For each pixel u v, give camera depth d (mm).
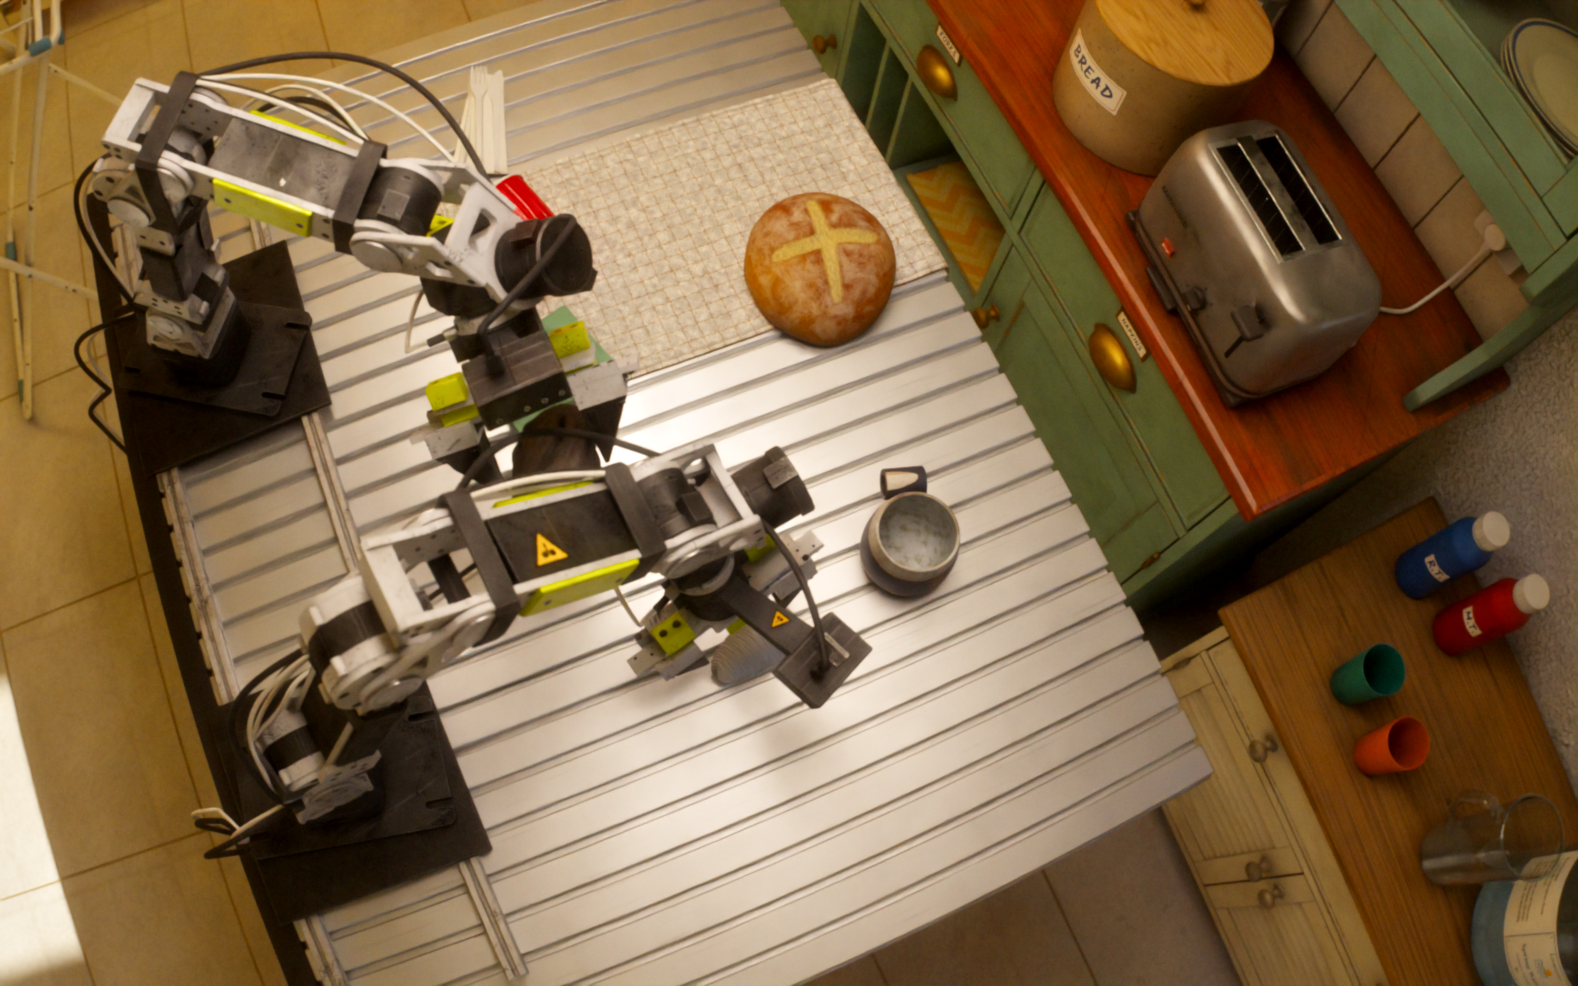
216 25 2467
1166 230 1277
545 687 1135
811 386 1282
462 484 762
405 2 2527
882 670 1187
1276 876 1608
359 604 735
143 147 770
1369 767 1391
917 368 1303
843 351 1313
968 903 1095
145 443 1155
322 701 846
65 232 2227
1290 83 1505
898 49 1694
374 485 1200
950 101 1610
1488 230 1238
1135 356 1412
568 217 870
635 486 839
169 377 1175
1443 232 1377
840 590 1201
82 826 1795
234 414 1178
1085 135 1394
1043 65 1457
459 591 791
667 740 1128
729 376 1277
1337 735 1436
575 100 1398
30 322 1790
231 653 1110
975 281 1890
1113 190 1391
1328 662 1473
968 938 1898
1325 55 1456
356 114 1364
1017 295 1648
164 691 1908
